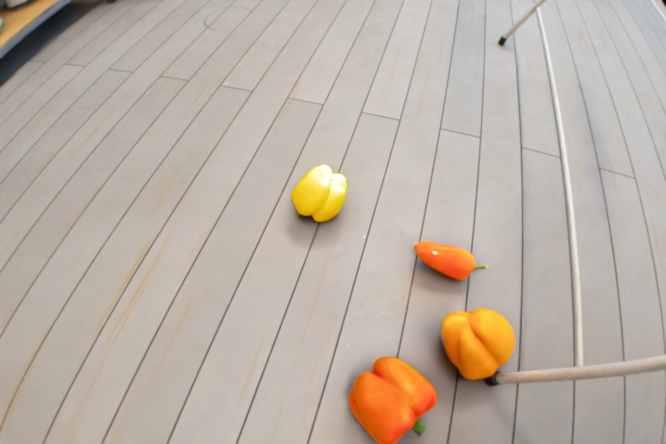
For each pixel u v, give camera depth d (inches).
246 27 36.58
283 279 20.81
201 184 24.74
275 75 31.66
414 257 21.60
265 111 28.94
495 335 15.53
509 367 18.00
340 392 17.46
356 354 18.48
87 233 22.52
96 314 19.52
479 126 28.04
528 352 18.39
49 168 25.79
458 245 22.06
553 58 34.11
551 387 17.34
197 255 21.67
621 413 16.34
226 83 31.08
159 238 22.33
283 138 27.21
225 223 22.95
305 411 16.97
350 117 28.52
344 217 23.21
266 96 30.01
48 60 34.71
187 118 28.56
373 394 14.63
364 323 19.38
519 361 18.15
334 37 35.26
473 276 20.90
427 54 33.67
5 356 17.88
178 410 16.88
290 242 22.18
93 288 20.40
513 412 16.76
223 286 20.56
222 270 21.12
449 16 38.21
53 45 36.52
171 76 31.87
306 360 18.31
